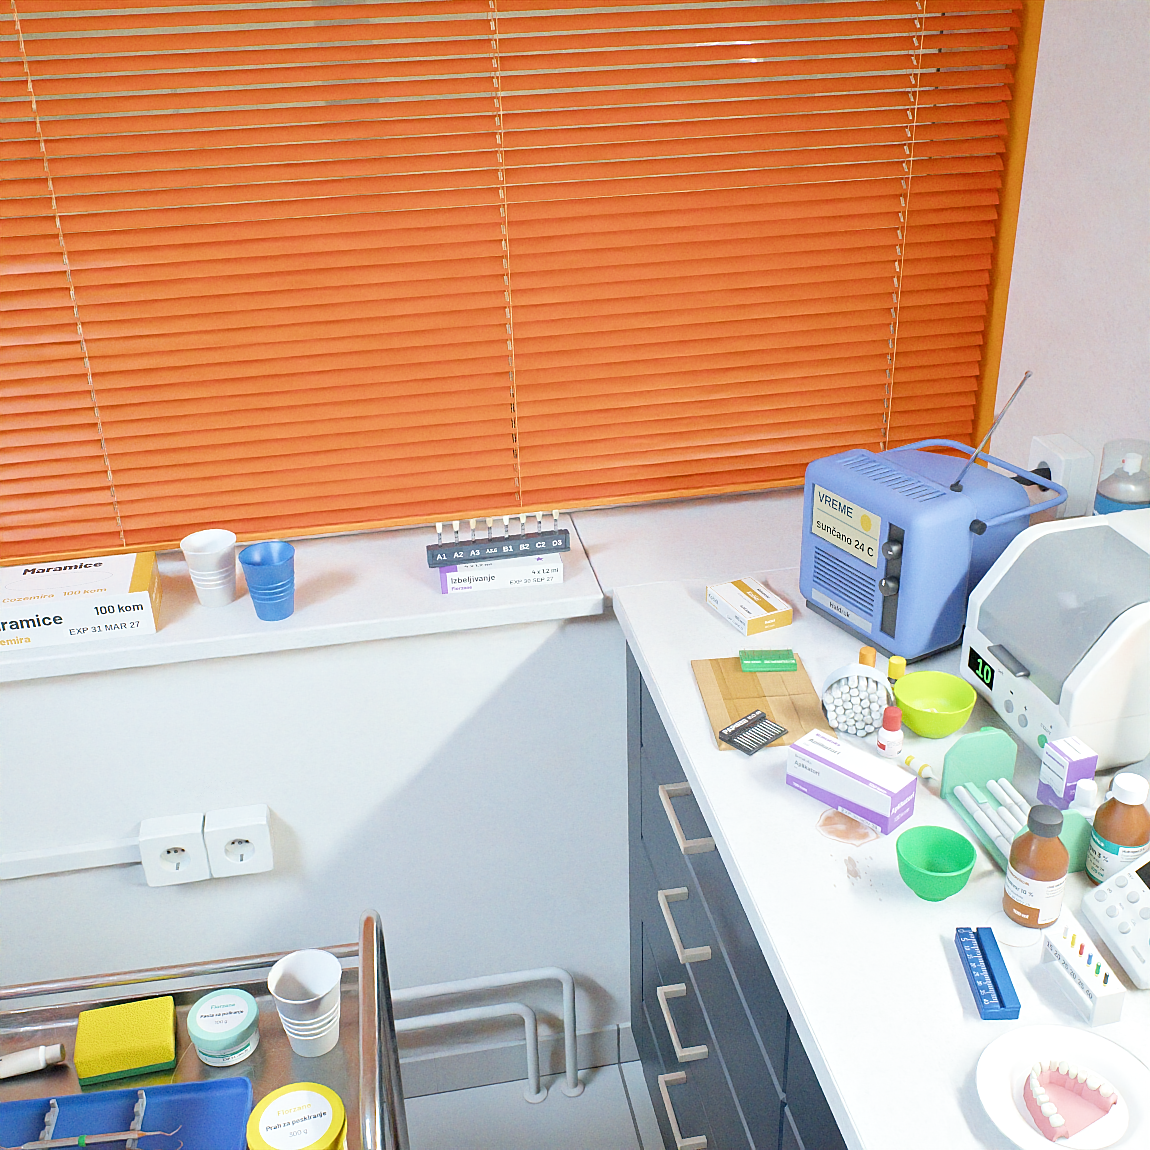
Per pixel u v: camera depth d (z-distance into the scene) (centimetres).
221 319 168.5
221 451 176.2
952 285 184.0
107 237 161.8
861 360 187.3
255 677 172.0
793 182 173.2
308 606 171.9
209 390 172.0
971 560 149.9
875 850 124.2
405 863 189.7
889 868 121.9
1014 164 178.2
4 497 174.2
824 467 154.9
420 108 161.4
